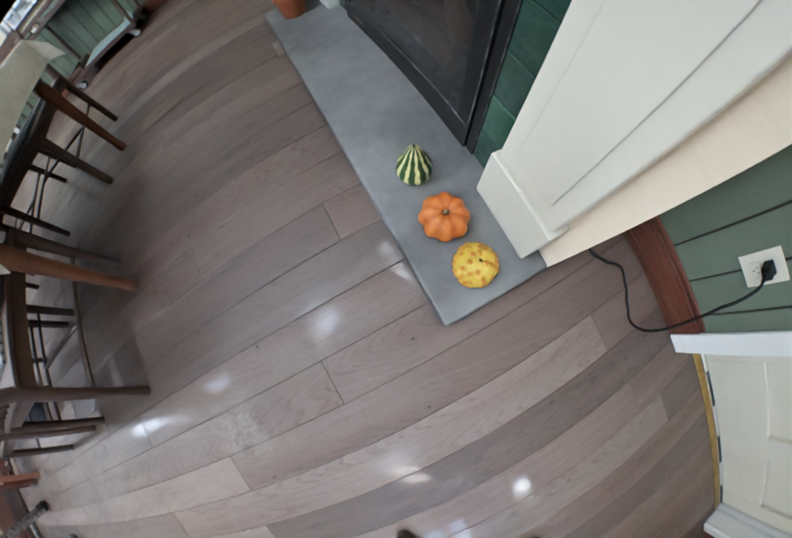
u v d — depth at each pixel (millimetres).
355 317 638
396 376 623
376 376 623
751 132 109
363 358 627
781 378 320
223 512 571
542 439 603
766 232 261
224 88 727
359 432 607
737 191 297
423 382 621
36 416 501
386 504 585
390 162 639
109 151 716
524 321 636
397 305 641
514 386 619
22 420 213
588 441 600
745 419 453
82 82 751
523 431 606
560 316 637
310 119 700
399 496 588
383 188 631
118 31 723
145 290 645
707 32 75
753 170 242
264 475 590
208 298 643
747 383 444
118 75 794
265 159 686
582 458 594
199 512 567
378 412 613
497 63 362
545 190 408
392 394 618
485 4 277
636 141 214
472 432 607
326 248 656
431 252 613
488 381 622
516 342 631
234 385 618
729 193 317
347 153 644
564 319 636
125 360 620
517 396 616
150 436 593
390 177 634
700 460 575
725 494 520
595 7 148
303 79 679
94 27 578
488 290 604
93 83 814
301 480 591
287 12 684
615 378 618
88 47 681
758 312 325
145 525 542
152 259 656
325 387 619
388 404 615
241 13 796
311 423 609
